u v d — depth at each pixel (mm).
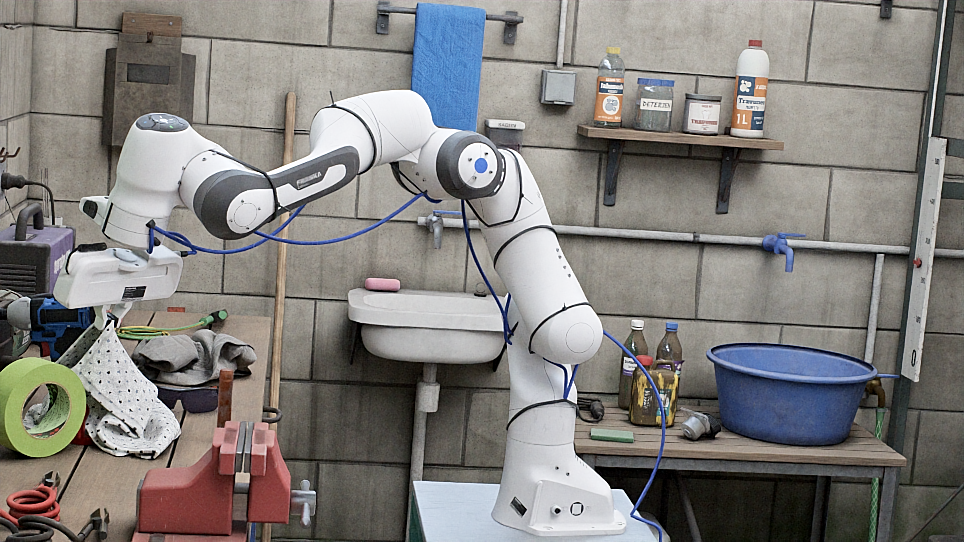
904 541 4216
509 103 3902
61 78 3761
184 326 3094
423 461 4019
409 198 3907
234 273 3885
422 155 2352
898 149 4041
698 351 4062
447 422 4011
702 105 3830
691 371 4068
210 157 2149
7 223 3532
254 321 3202
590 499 2521
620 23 3903
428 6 3750
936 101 3977
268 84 3823
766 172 4008
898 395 4053
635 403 3763
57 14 3736
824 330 4094
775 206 4025
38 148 3781
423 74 3764
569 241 3974
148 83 3724
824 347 4102
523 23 3874
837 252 4067
